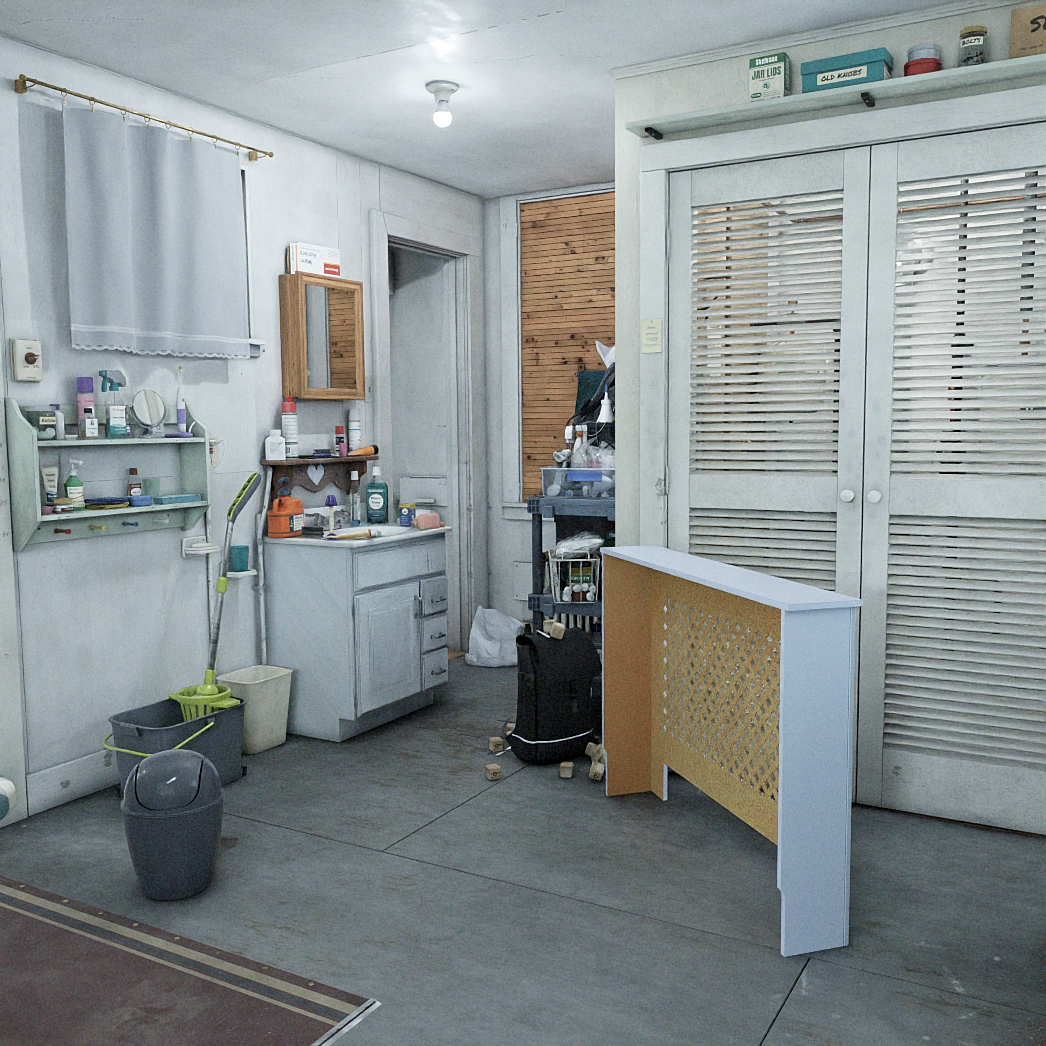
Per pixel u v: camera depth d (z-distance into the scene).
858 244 3.120
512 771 3.634
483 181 5.016
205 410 3.833
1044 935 2.451
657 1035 2.065
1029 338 2.919
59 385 3.302
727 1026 2.094
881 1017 2.120
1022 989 2.220
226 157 3.789
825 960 2.347
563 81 3.556
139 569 3.602
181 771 2.653
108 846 3.018
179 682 3.777
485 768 3.565
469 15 2.974
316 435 4.370
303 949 2.415
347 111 3.875
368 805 3.323
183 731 3.325
